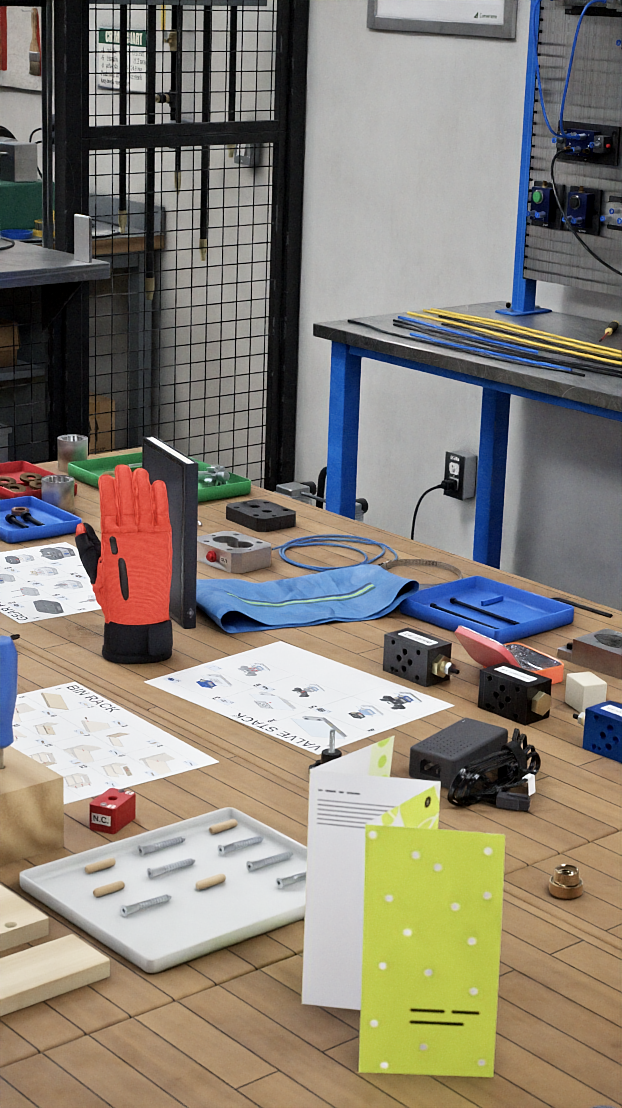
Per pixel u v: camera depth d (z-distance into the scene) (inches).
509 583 103.59
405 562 105.88
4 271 178.54
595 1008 61.52
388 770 62.08
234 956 63.97
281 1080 56.99
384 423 205.50
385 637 89.72
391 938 56.29
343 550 108.41
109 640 90.01
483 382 159.02
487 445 186.62
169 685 87.44
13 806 69.45
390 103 196.93
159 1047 58.49
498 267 189.30
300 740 81.78
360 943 60.31
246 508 113.09
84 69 188.38
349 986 60.78
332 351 172.01
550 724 84.48
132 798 73.44
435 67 191.32
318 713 84.77
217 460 228.71
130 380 234.06
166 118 225.38
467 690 88.11
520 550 193.33
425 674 88.21
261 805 75.43
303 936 65.43
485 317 177.06
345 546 108.77
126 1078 56.82
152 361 235.33
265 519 111.15
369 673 89.81
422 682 88.44
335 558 106.91
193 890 68.13
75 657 90.58
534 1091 56.86
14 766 71.34
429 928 56.13
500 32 183.37
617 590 184.44
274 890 68.33
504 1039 59.56
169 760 79.30
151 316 231.91
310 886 60.02
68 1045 58.44
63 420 196.65
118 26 229.49
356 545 109.42
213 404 227.52
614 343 166.81
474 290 192.27
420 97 193.56
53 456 196.99
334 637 94.43
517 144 184.80
